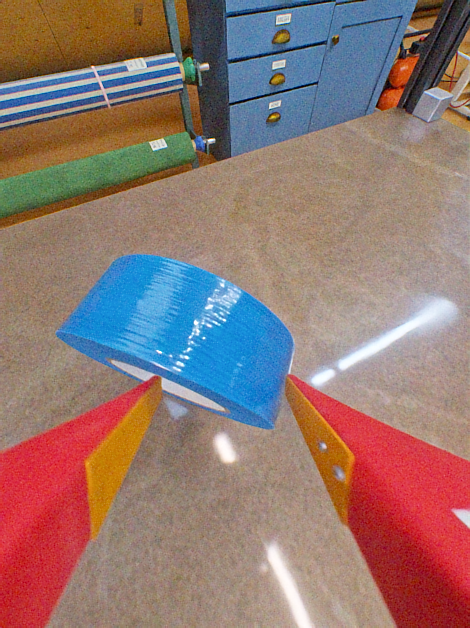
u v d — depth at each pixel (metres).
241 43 1.056
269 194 0.352
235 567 0.161
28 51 1.947
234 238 0.309
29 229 0.320
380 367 0.226
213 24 1.061
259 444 0.196
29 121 0.857
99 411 0.083
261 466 0.188
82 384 0.220
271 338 0.118
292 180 0.368
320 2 1.150
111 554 0.164
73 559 0.054
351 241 0.305
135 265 0.114
